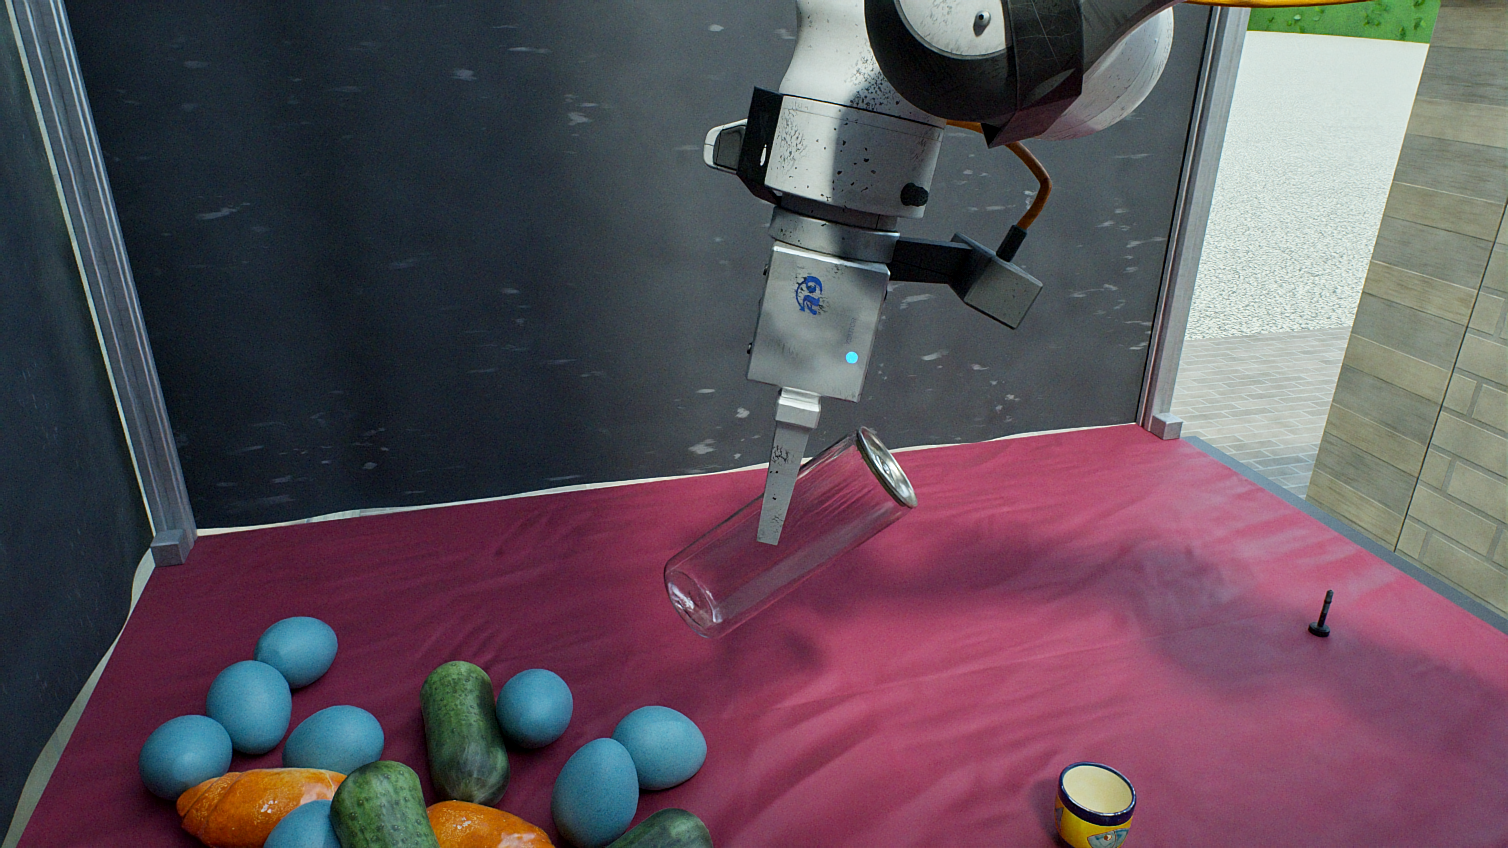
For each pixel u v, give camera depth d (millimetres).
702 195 1072
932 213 1165
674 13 991
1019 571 1013
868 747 773
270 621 916
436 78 956
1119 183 1218
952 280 514
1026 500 1157
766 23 1028
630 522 1096
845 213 490
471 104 975
